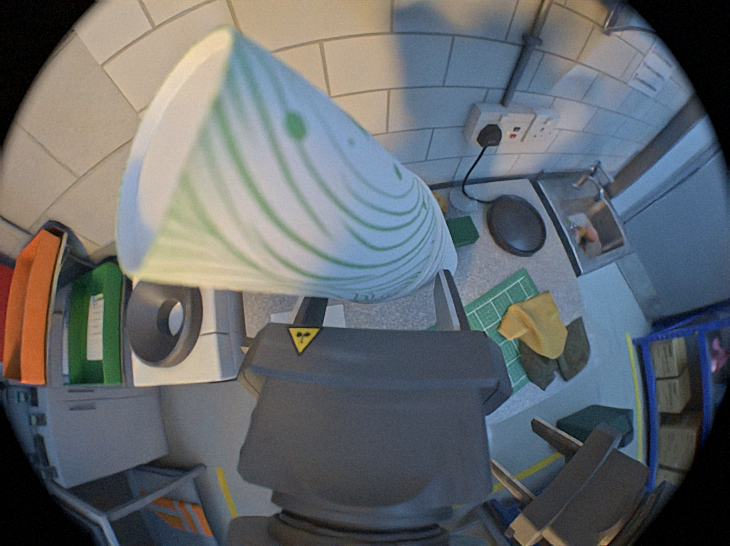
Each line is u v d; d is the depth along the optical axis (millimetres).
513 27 212
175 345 408
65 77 98
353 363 83
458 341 87
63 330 460
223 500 1040
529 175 643
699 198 526
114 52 123
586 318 484
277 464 58
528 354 449
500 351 93
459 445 60
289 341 91
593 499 73
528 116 370
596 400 1124
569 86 309
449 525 963
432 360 82
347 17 204
